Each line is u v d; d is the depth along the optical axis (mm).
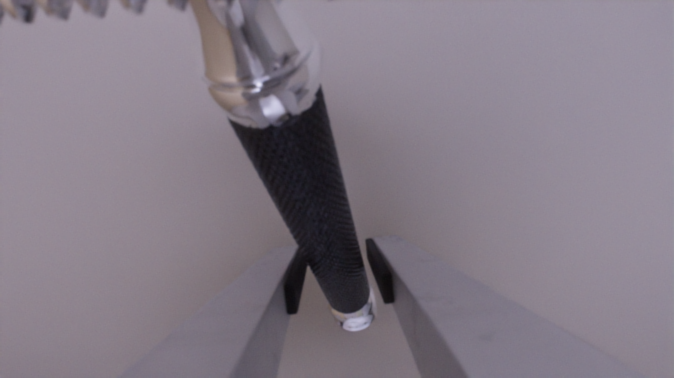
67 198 156
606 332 217
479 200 151
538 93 120
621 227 159
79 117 130
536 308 201
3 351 253
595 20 105
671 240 164
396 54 113
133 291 200
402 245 84
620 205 151
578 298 194
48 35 111
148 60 116
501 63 114
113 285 197
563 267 178
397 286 62
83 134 134
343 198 63
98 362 260
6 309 216
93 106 127
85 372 272
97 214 161
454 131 130
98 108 127
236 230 166
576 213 154
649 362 241
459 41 110
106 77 120
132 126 132
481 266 179
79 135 135
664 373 251
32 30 110
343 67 116
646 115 124
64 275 192
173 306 209
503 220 158
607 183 143
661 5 102
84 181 149
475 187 146
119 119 130
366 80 118
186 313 213
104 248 177
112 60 116
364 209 156
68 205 158
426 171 142
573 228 160
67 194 154
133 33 110
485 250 171
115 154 140
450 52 112
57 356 255
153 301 206
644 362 241
